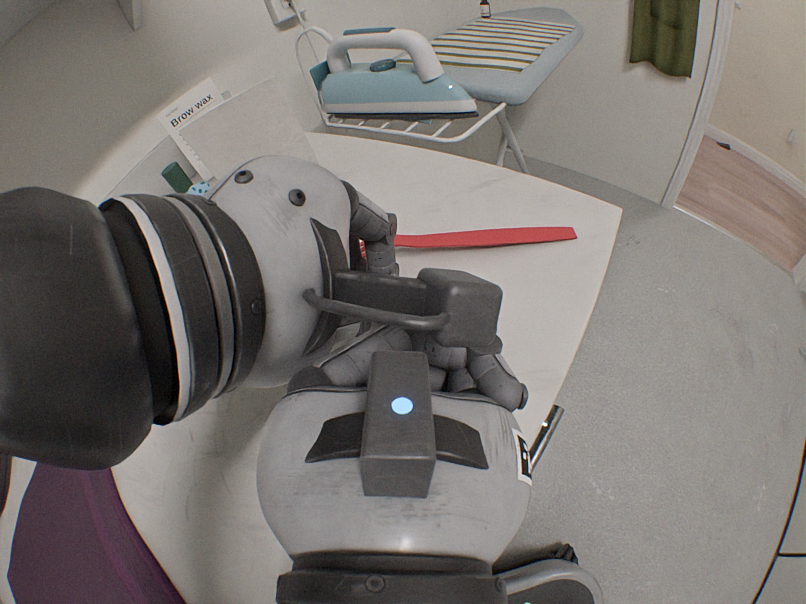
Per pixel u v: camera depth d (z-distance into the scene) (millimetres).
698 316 956
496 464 78
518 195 274
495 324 84
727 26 393
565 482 834
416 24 725
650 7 576
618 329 1039
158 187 429
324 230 100
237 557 163
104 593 135
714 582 421
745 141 1228
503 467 79
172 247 52
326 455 73
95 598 129
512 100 434
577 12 809
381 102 450
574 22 666
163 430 228
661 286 1069
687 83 727
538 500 828
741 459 624
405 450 56
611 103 1063
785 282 839
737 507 539
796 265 805
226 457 206
